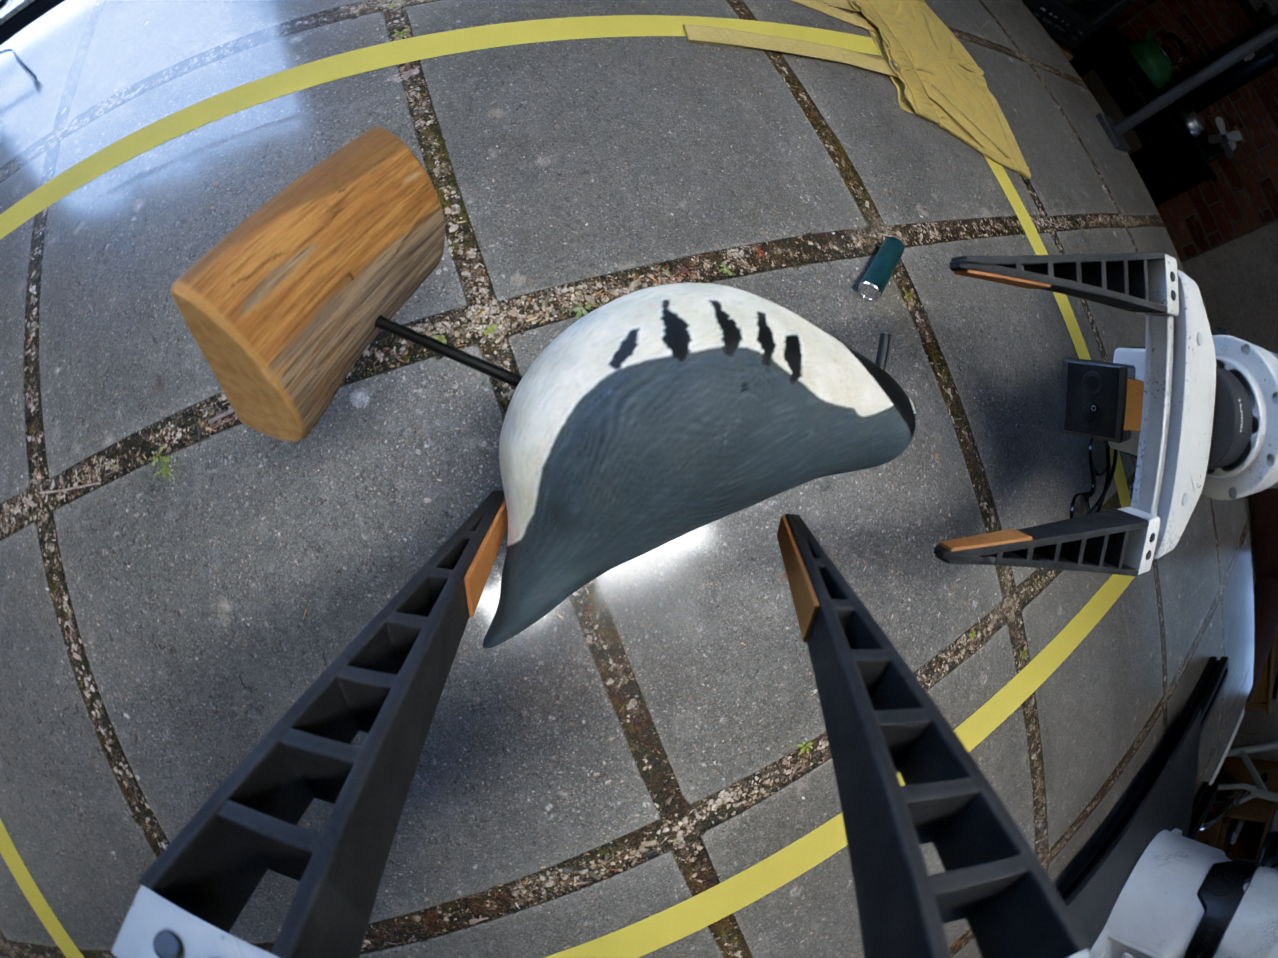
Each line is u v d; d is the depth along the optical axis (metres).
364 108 0.237
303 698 0.074
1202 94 0.890
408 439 0.223
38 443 0.169
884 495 0.281
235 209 0.213
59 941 0.111
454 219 0.241
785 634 0.254
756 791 0.239
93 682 0.164
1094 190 0.441
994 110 0.388
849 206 0.308
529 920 0.202
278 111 0.224
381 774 0.068
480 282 0.241
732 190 0.285
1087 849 0.307
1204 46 0.850
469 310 0.237
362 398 0.220
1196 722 0.329
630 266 0.261
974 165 0.361
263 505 0.203
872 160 0.323
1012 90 0.424
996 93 0.408
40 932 0.106
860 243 0.304
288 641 0.197
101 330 0.186
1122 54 0.997
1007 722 0.288
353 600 0.208
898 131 0.339
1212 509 0.438
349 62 0.237
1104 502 0.347
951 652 0.281
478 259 0.242
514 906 0.202
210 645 0.187
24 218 0.170
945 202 0.338
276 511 0.204
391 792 0.071
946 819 0.068
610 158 0.268
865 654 0.094
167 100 0.204
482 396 0.234
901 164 0.331
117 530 0.180
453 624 0.103
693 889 0.224
